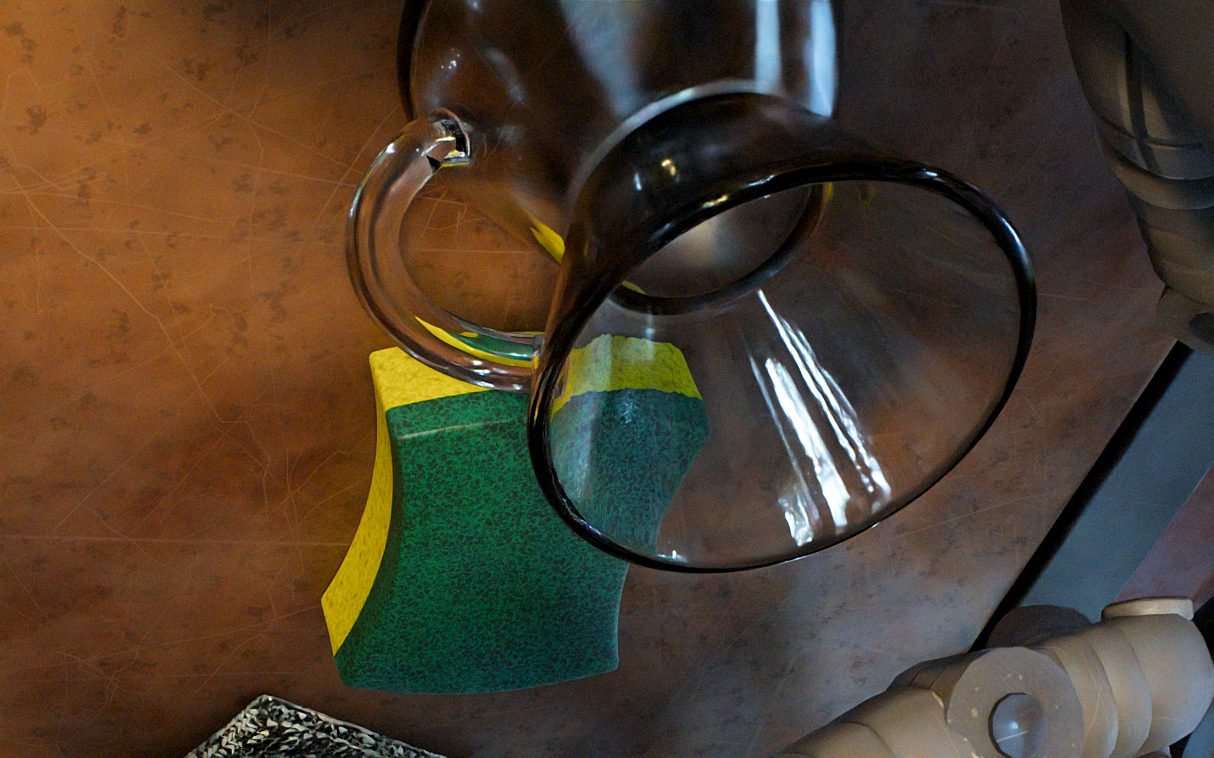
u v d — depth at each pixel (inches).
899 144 17.97
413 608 19.22
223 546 19.50
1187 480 23.37
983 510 22.15
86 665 20.24
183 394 17.96
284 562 19.89
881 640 23.44
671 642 22.44
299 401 18.38
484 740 22.88
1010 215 18.97
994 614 24.65
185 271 16.97
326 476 19.17
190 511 19.04
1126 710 7.58
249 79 15.76
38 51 15.10
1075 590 24.41
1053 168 18.67
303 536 19.69
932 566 22.66
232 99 15.85
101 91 15.49
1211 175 8.01
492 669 20.21
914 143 18.01
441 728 22.51
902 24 17.00
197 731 21.44
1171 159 7.79
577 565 19.38
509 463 18.11
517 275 17.95
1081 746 7.47
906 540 22.19
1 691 20.19
